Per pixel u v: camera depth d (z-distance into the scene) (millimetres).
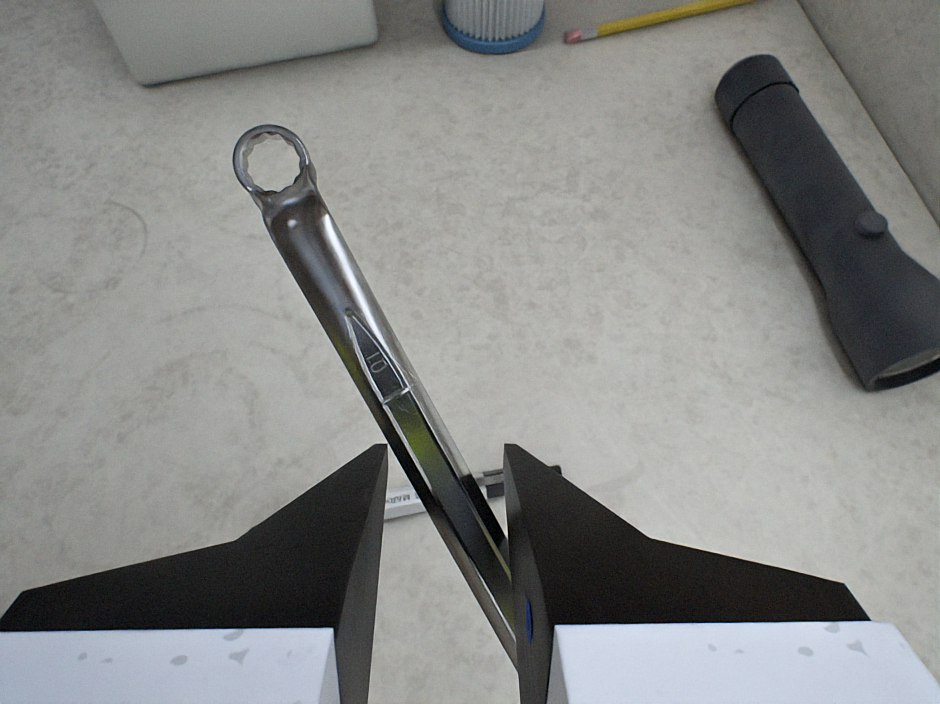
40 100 393
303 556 85
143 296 332
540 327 325
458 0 389
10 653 65
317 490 106
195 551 86
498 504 286
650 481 290
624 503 286
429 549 277
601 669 65
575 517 98
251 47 390
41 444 298
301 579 79
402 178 367
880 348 283
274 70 405
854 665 67
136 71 384
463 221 354
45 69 405
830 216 312
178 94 395
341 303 115
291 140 130
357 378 117
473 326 325
